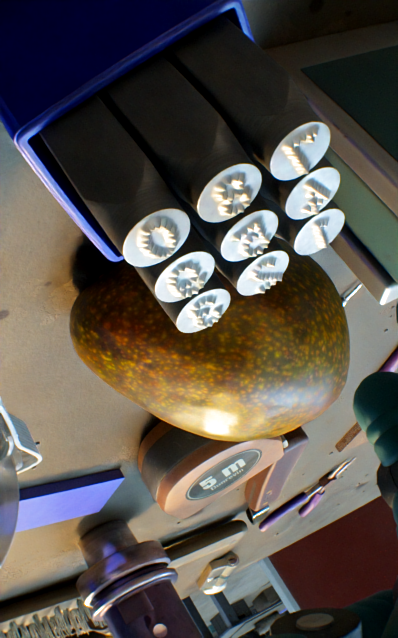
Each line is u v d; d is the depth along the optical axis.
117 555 0.415
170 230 0.109
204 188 0.108
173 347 0.208
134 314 0.212
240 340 0.206
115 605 0.408
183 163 0.110
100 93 0.132
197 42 0.121
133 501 0.438
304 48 0.200
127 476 0.400
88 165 0.113
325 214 0.132
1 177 0.186
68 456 0.340
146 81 0.119
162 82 0.118
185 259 0.120
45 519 0.370
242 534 0.587
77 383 0.291
